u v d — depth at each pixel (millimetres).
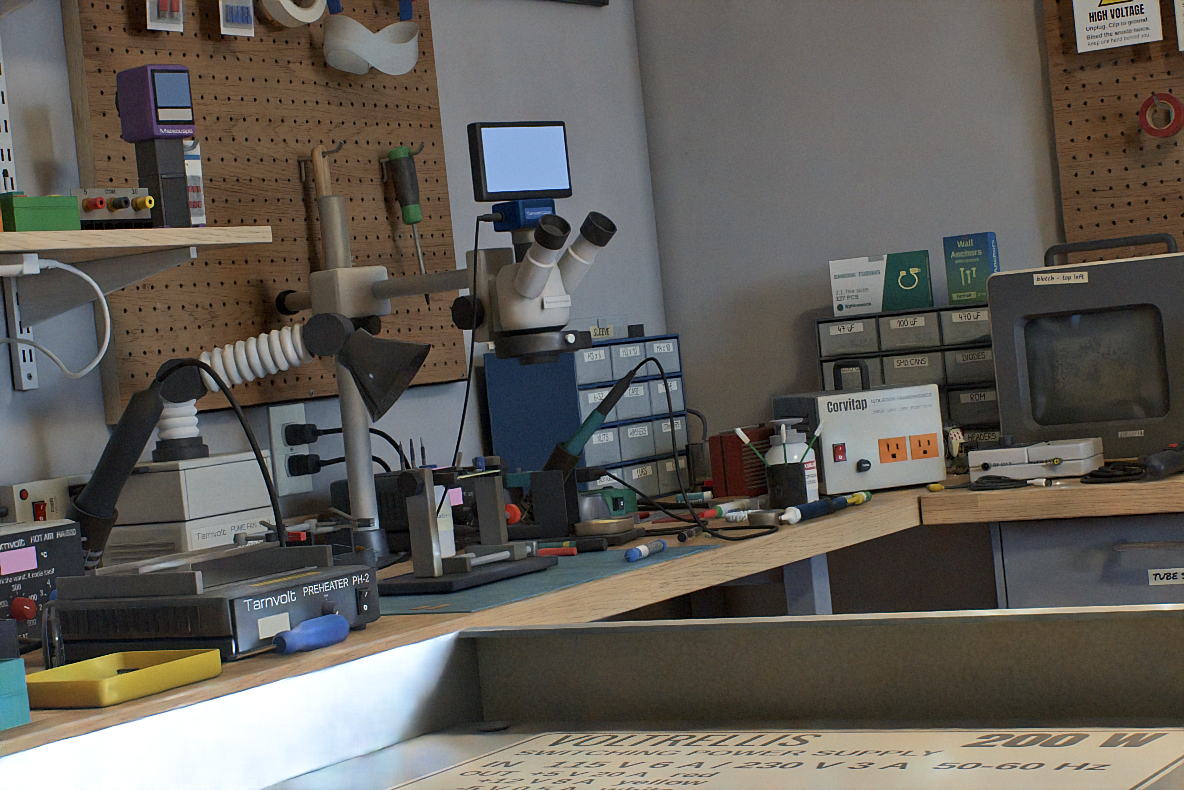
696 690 372
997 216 3668
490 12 3605
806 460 3111
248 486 2619
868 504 3059
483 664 392
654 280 3956
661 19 3940
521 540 2893
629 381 2856
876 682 356
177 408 2604
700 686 371
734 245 3901
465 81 3535
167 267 2602
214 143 3006
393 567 2856
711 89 3903
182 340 2928
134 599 2137
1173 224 3502
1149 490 2956
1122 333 3225
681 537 2747
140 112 2643
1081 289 3236
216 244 2601
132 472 2544
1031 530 3075
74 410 2801
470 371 2716
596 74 3851
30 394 2744
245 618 2083
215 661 1985
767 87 3851
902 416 3227
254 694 345
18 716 1819
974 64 3670
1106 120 3543
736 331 3911
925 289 3620
